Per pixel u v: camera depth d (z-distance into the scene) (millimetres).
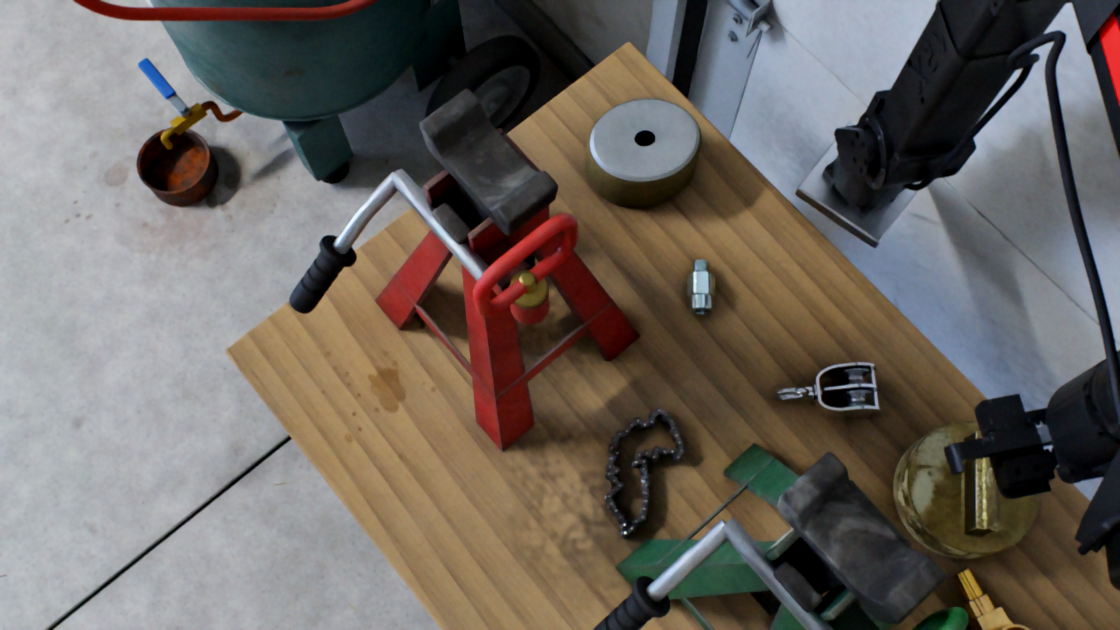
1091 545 614
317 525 1528
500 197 652
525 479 886
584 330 861
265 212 1680
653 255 947
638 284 939
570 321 928
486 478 886
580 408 904
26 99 1745
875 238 935
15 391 1591
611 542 869
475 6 1797
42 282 1645
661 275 941
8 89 1750
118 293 1639
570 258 782
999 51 677
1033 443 648
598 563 864
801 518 583
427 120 653
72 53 1771
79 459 1559
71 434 1571
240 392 1590
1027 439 649
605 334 883
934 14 704
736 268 943
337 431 899
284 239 1666
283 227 1672
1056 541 869
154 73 1572
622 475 886
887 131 818
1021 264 1012
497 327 775
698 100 1327
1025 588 857
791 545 607
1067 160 550
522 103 1694
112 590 1501
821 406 879
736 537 628
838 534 590
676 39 1198
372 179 1698
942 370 914
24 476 1552
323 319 930
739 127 1289
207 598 1497
